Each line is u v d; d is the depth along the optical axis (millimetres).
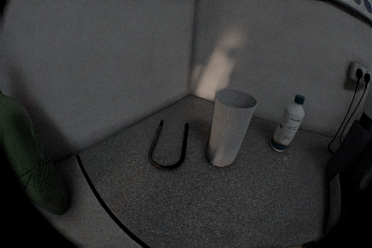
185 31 582
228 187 232
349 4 156
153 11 401
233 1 485
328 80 328
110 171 229
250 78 535
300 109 284
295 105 298
